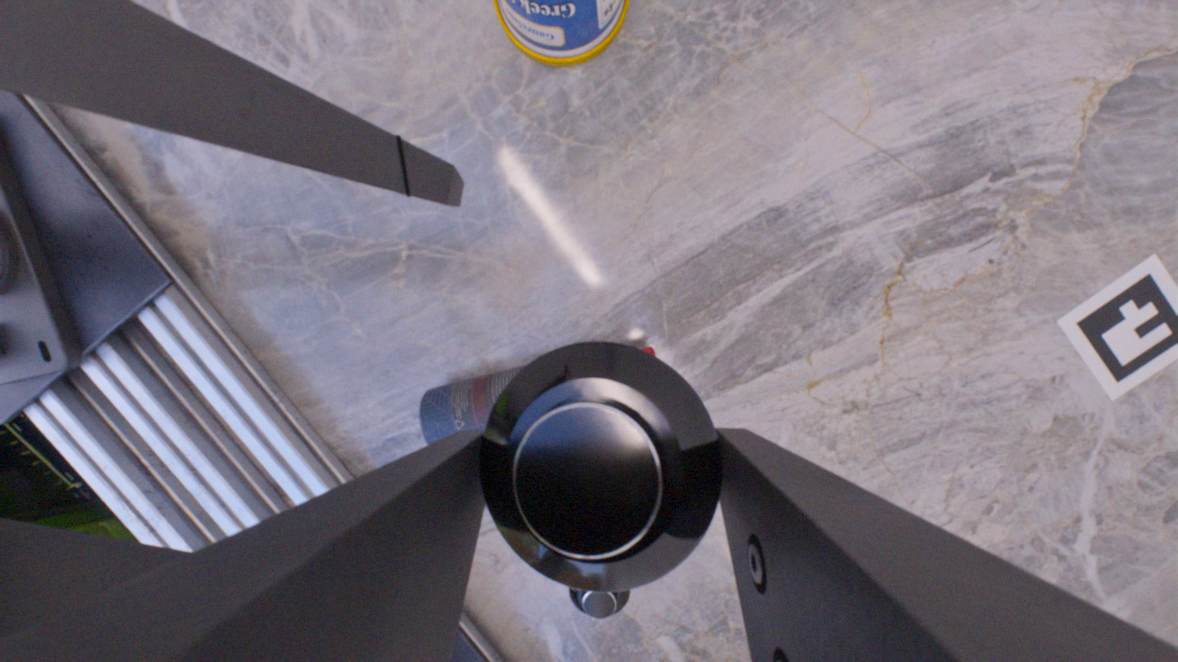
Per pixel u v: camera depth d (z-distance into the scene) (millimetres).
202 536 360
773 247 321
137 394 325
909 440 337
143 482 343
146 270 305
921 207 313
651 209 320
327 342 345
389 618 55
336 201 329
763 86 305
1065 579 348
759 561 64
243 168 328
